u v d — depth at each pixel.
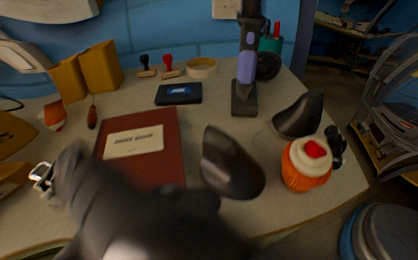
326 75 2.335
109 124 0.300
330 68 2.554
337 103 1.835
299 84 0.428
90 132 0.315
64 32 0.344
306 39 0.520
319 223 0.938
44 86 0.440
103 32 0.393
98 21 0.358
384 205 0.690
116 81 0.409
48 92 0.461
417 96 1.073
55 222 0.178
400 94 1.149
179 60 0.524
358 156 1.285
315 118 0.272
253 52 0.275
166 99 0.353
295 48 0.546
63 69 0.315
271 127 0.319
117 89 0.421
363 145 1.371
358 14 2.149
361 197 0.999
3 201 0.201
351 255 0.648
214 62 0.467
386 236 0.593
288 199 0.224
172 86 0.387
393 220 0.638
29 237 0.167
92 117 0.312
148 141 0.271
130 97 0.392
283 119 0.290
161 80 0.440
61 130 0.321
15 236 0.170
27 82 0.419
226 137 0.198
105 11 0.343
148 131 0.286
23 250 0.162
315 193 0.226
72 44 0.376
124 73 0.484
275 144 0.292
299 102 0.274
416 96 1.076
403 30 2.490
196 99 0.353
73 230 0.174
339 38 2.507
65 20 0.288
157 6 0.385
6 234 0.173
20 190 0.212
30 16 0.280
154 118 0.308
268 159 0.271
